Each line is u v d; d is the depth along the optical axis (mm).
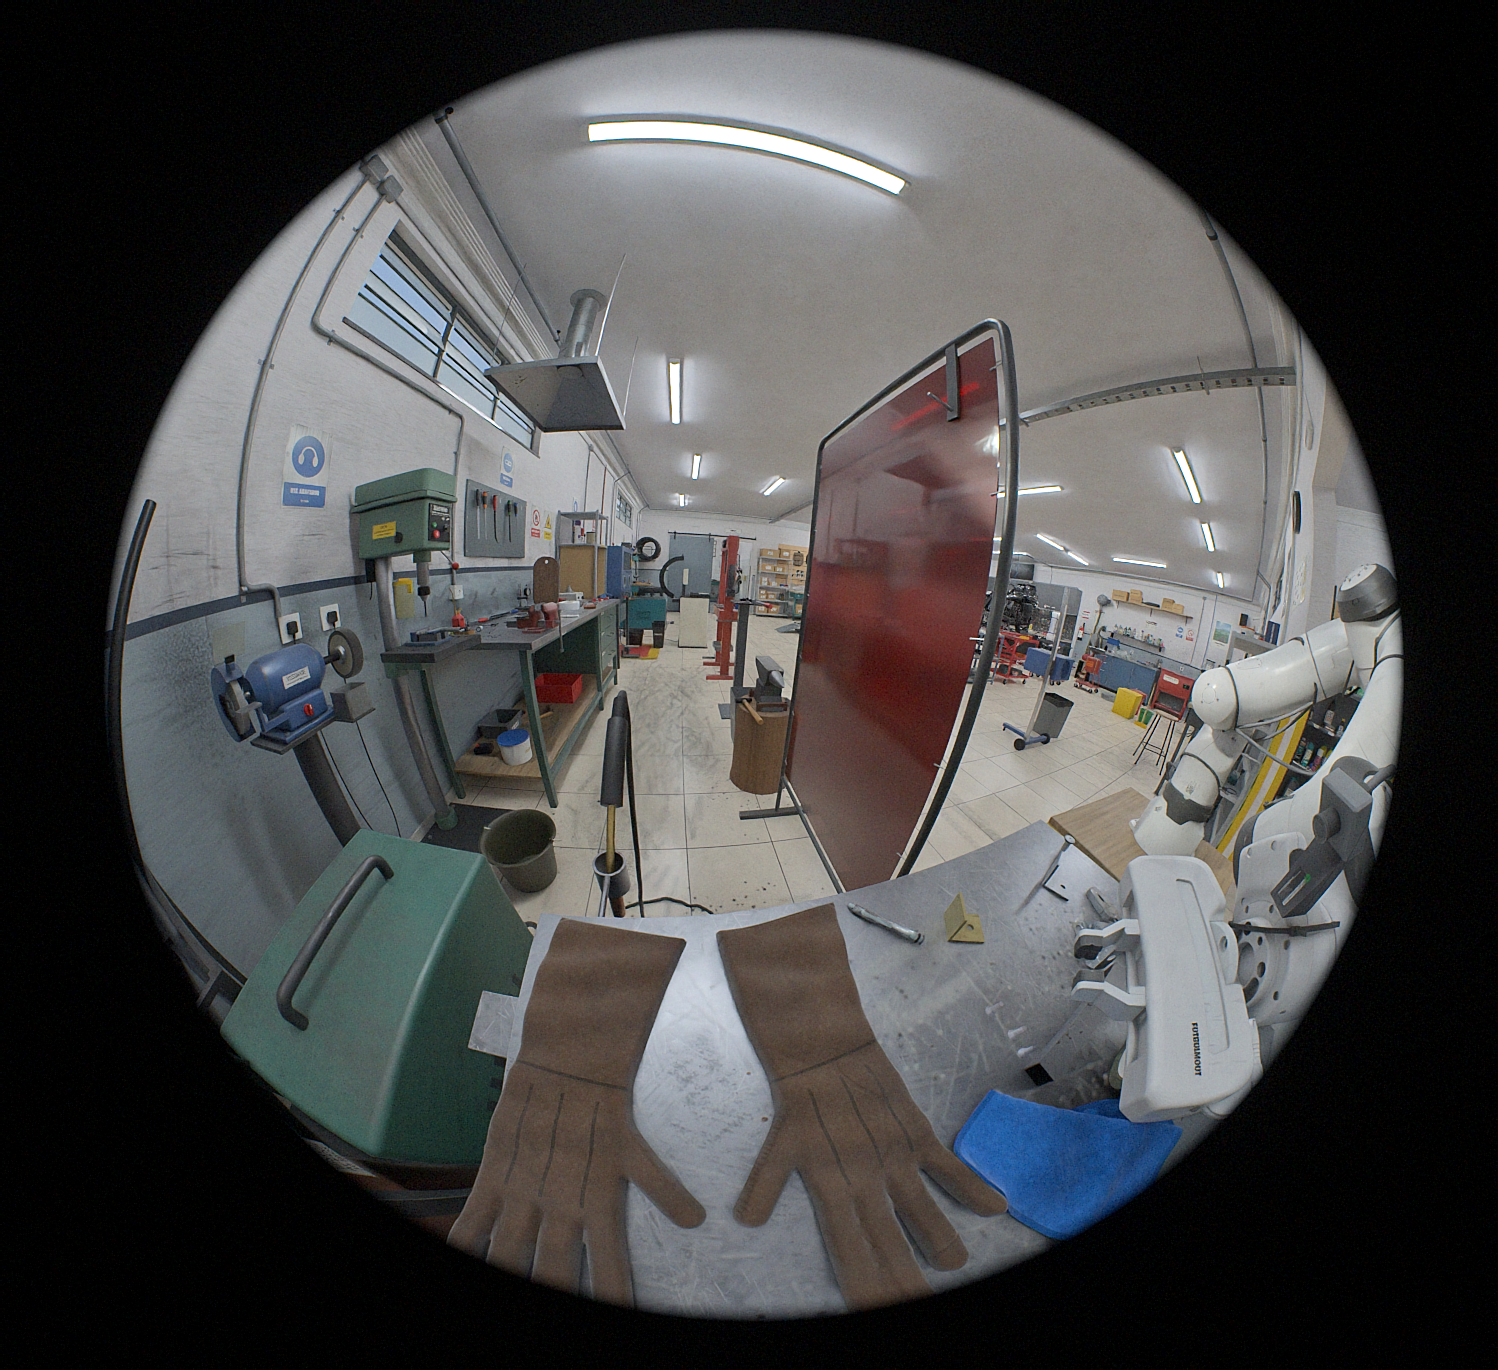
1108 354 627
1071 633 6468
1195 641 3082
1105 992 65
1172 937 57
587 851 1211
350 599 629
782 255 798
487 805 1308
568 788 1592
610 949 219
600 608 2254
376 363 357
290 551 328
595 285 914
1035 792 1763
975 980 198
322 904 125
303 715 320
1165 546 2403
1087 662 4768
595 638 2392
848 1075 123
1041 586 7069
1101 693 4462
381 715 817
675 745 2202
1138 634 4470
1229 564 1485
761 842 1413
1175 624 3556
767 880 1198
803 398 2338
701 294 1108
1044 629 7333
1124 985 116
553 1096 82
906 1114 85
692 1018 182
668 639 5485
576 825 1345
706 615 4902
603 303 1070
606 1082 105
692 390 2291
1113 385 812
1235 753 175
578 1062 112
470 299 593
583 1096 90
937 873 349
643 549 8430
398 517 624
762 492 6009
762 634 6660
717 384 2190
